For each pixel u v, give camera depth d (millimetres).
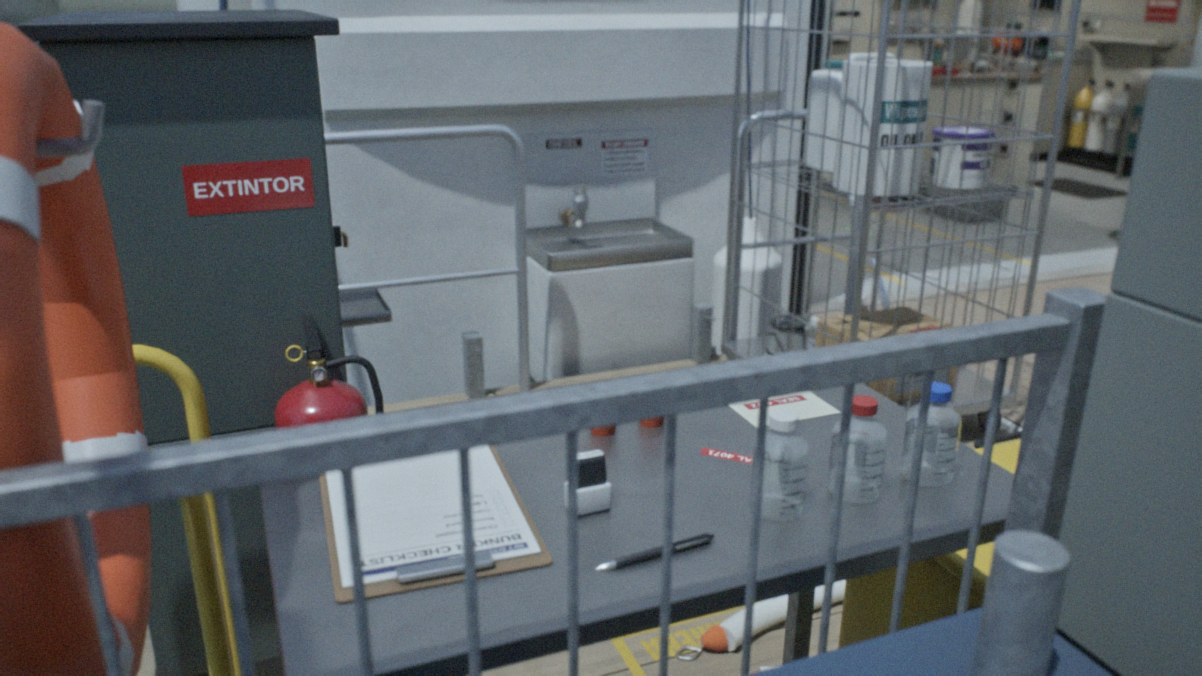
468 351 3312
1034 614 790
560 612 946
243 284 1780
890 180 2862
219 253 1746
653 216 3991
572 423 777
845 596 1747
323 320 1858
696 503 1147
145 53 1598
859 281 2798
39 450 685
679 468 1230
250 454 685
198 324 1773
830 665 873
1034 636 797
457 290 3800
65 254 1133
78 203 1104
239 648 745
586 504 1113
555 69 3562
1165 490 846
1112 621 918
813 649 2212
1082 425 923
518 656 915
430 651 890
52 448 699
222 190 1713
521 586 987
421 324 3790
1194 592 831
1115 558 905
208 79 1647
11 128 733
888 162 2707
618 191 3895
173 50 1612
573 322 3584
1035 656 805
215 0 3167
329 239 1812
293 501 1148
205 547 1356
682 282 3703
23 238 700
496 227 3775
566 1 3588
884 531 1088
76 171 1074
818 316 4444
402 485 1173
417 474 1200
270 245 1775
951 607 1473
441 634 914
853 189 2910
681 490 1176
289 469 700
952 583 1464
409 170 3576
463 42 3419
